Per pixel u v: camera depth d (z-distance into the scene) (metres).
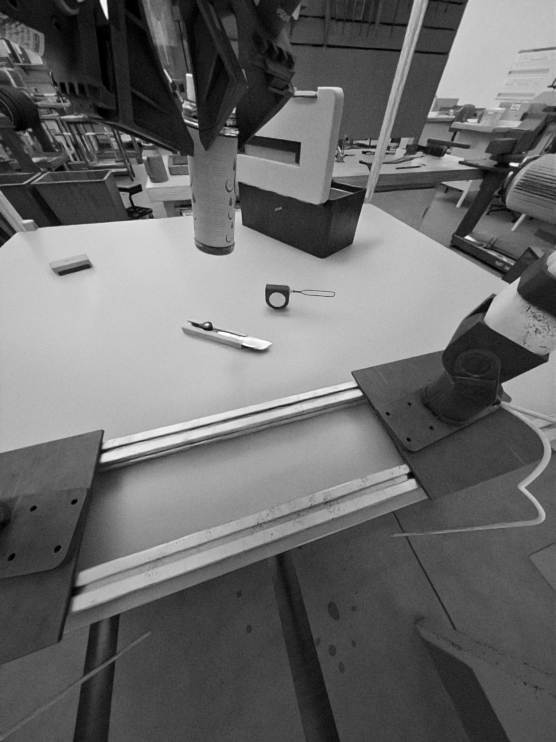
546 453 0.231
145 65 0.189
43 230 0.804
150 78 0.195
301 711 0.625
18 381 0.391
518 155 1.065
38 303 0.532
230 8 0.191
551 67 3.467
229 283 0.598
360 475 0.302
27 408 0.358
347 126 1.413
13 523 0.226
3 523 0.225
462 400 0.268
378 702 0.637
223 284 0.595
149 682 0.653
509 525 0.278
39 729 0.603
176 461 0.310
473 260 2.356
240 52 0.241
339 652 0.693
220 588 0.779
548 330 0.183
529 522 0.256
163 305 0.534
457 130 3.709
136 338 0.462
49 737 0.596
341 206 0.611
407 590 0.781
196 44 0.200
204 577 0.236
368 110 1.385
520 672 0.426
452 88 4.741
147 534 0.259
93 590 0.208
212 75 0.201
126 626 0.721
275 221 0.739
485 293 0.584
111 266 0.648
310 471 0.304
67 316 0.503
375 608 0.753
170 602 0.756
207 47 0.197
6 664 0.670
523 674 0.420
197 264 0.662
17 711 0.620
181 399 0.372
